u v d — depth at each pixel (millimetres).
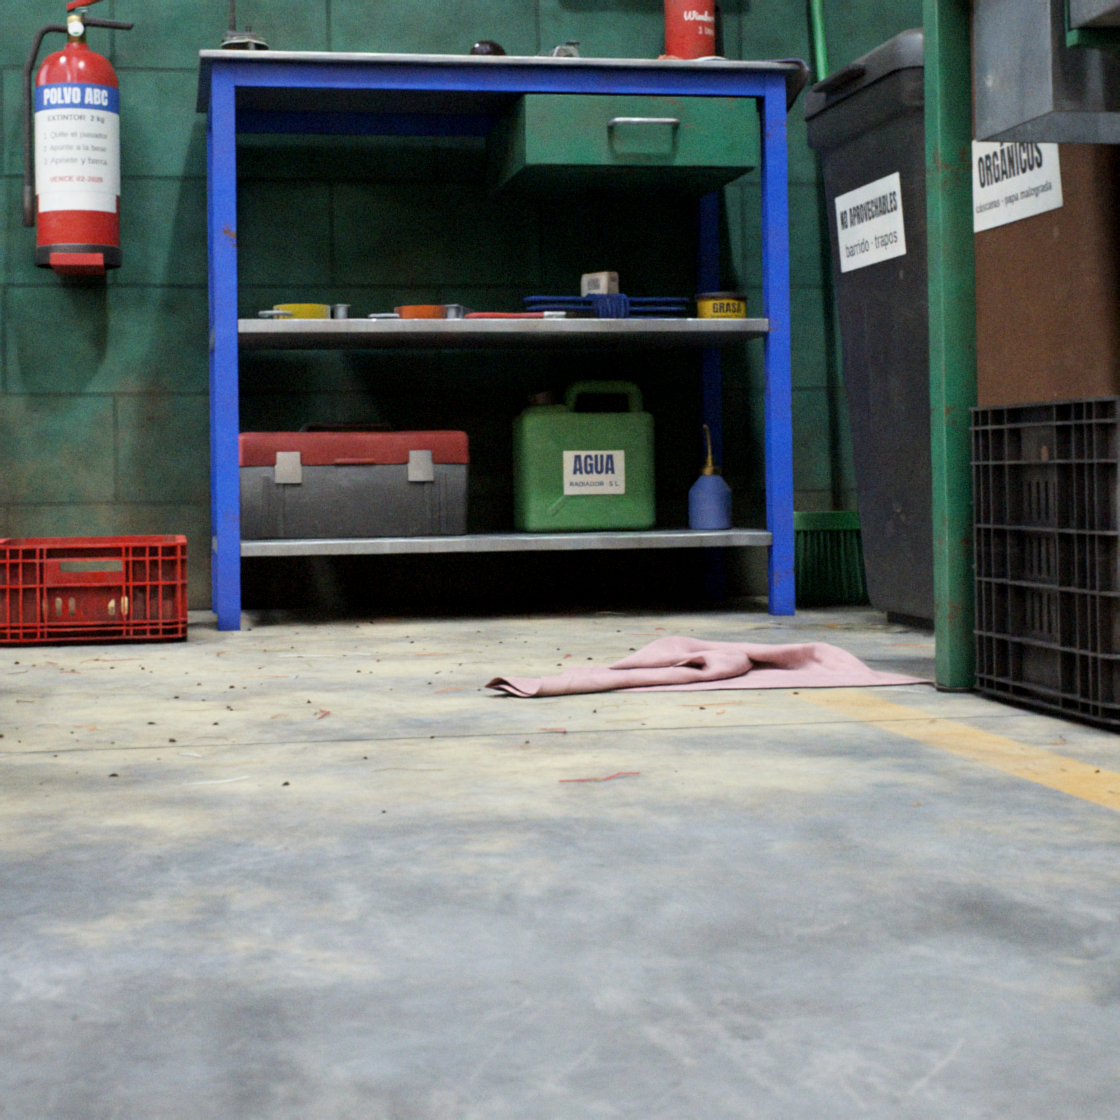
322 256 3723
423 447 3375
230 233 3199
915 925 1075
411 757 1737
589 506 3458
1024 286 2534
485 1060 839
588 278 3590
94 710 2122
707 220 3773
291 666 2578
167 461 3666
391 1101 786
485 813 1447
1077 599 1881
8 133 3632
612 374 3812
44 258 3492
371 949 1038
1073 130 2184
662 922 1090
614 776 1599
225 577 3184
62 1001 944
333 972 991
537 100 3289
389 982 970
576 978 973
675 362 3833
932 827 1365
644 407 3821
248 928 1090
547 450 3442
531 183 3493
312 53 3208
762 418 3860
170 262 3676
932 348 2202
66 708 2144
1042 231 2470
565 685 2192
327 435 3346
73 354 3642
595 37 3822
